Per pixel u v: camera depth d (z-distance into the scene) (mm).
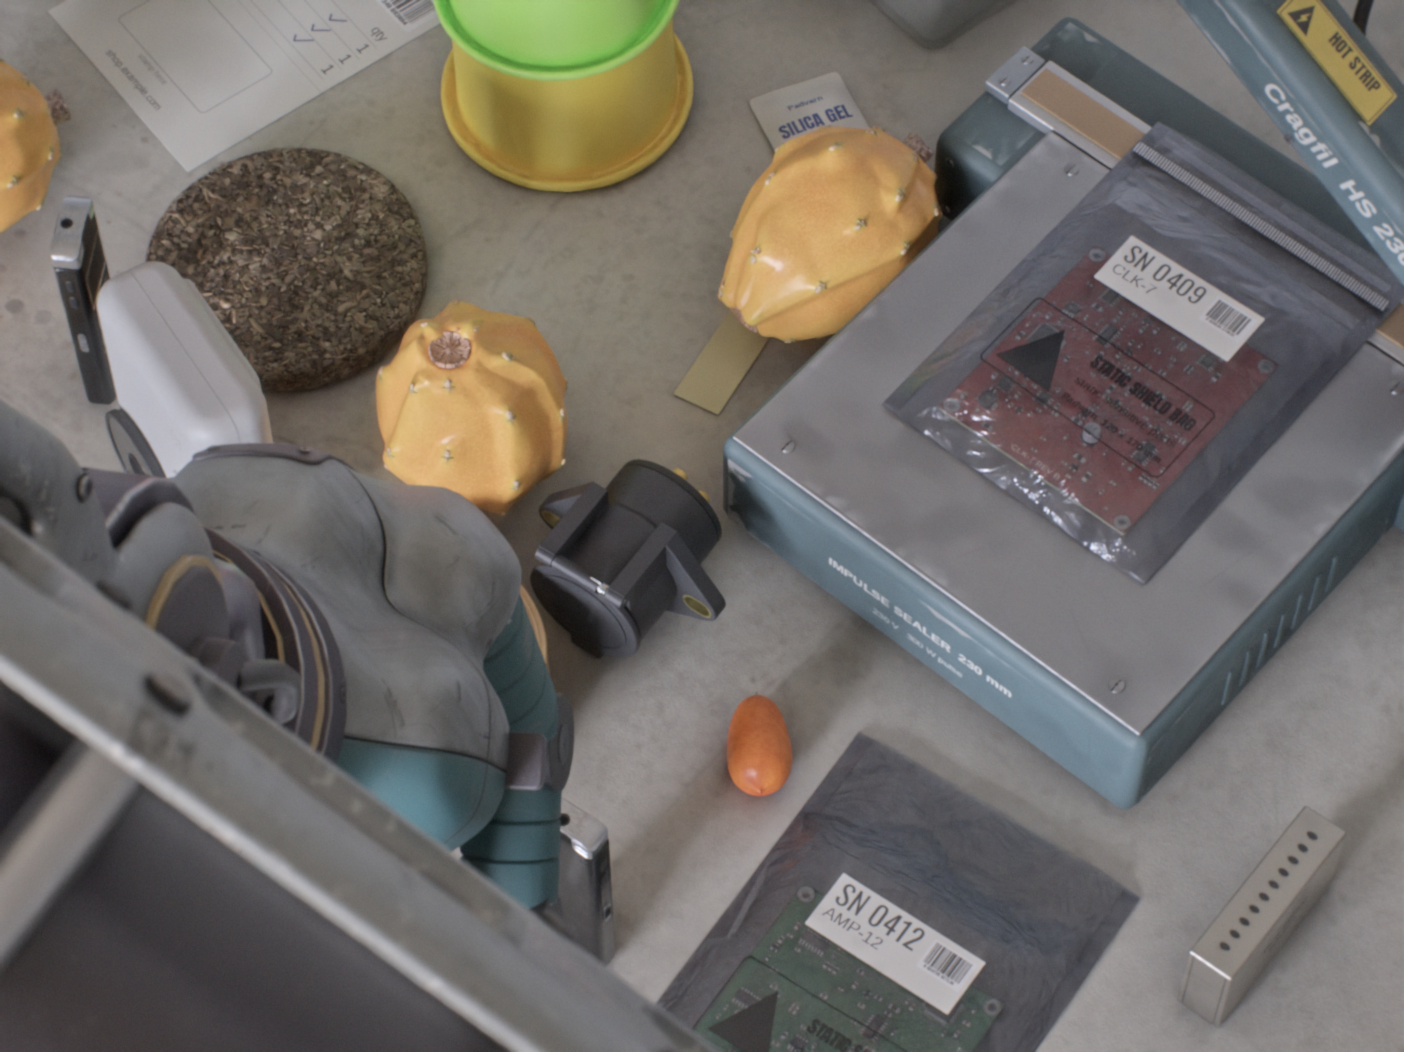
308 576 926
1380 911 1338
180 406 1304
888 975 1309
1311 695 1384
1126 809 1349
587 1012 383
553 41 1435
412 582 952
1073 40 1476
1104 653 1323
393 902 372
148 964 379
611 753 1371
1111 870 1347
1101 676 1318
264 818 366
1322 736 1375
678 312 1474
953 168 1457
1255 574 1340
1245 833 1354
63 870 367
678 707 1381
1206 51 1543
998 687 1349
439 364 1343
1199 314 1381
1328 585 1380
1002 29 1549
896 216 1421
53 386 1456
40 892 366
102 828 367
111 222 1497
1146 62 1540
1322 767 1369
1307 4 1311
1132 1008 1318
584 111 1470
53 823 366
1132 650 1324
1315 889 1321
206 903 389
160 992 379
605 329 1470
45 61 1540
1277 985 1323
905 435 1371
